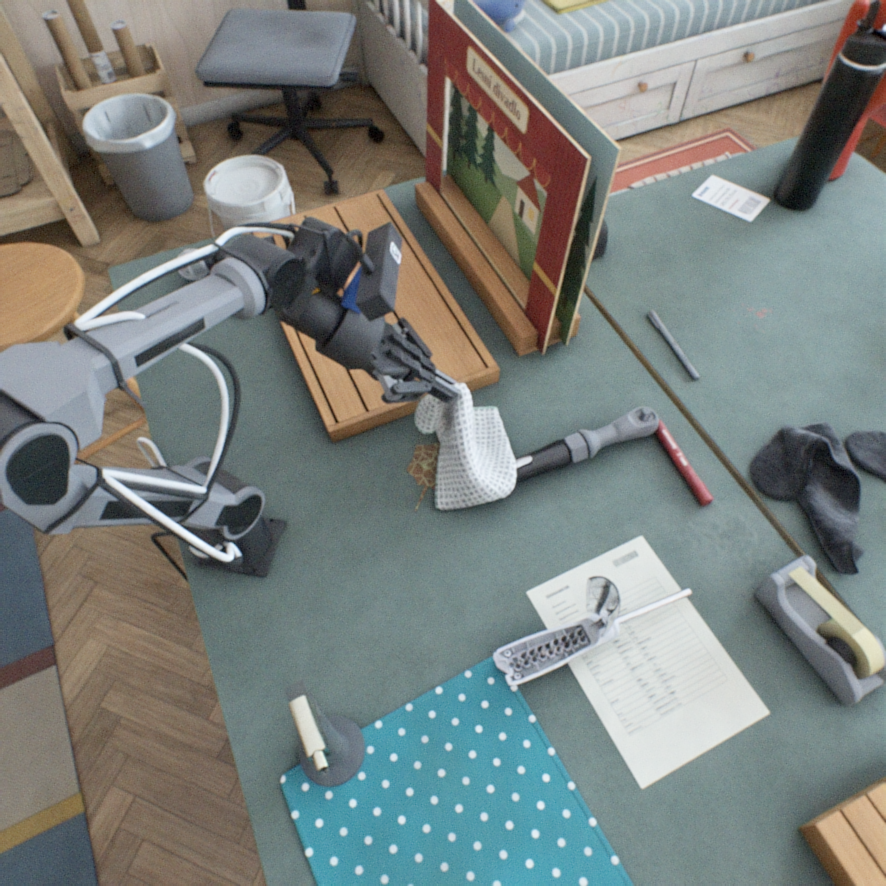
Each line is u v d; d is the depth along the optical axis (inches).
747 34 96.12
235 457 36.60
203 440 37.25
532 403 38.26
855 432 36.55
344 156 101.40
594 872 25.85
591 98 93.40
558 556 33.11
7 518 68.32
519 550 33.32
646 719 28.88
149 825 53.36
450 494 34.10
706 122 104.62
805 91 108.88
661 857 26.15
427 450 36.57
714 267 44.06
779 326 41.14
